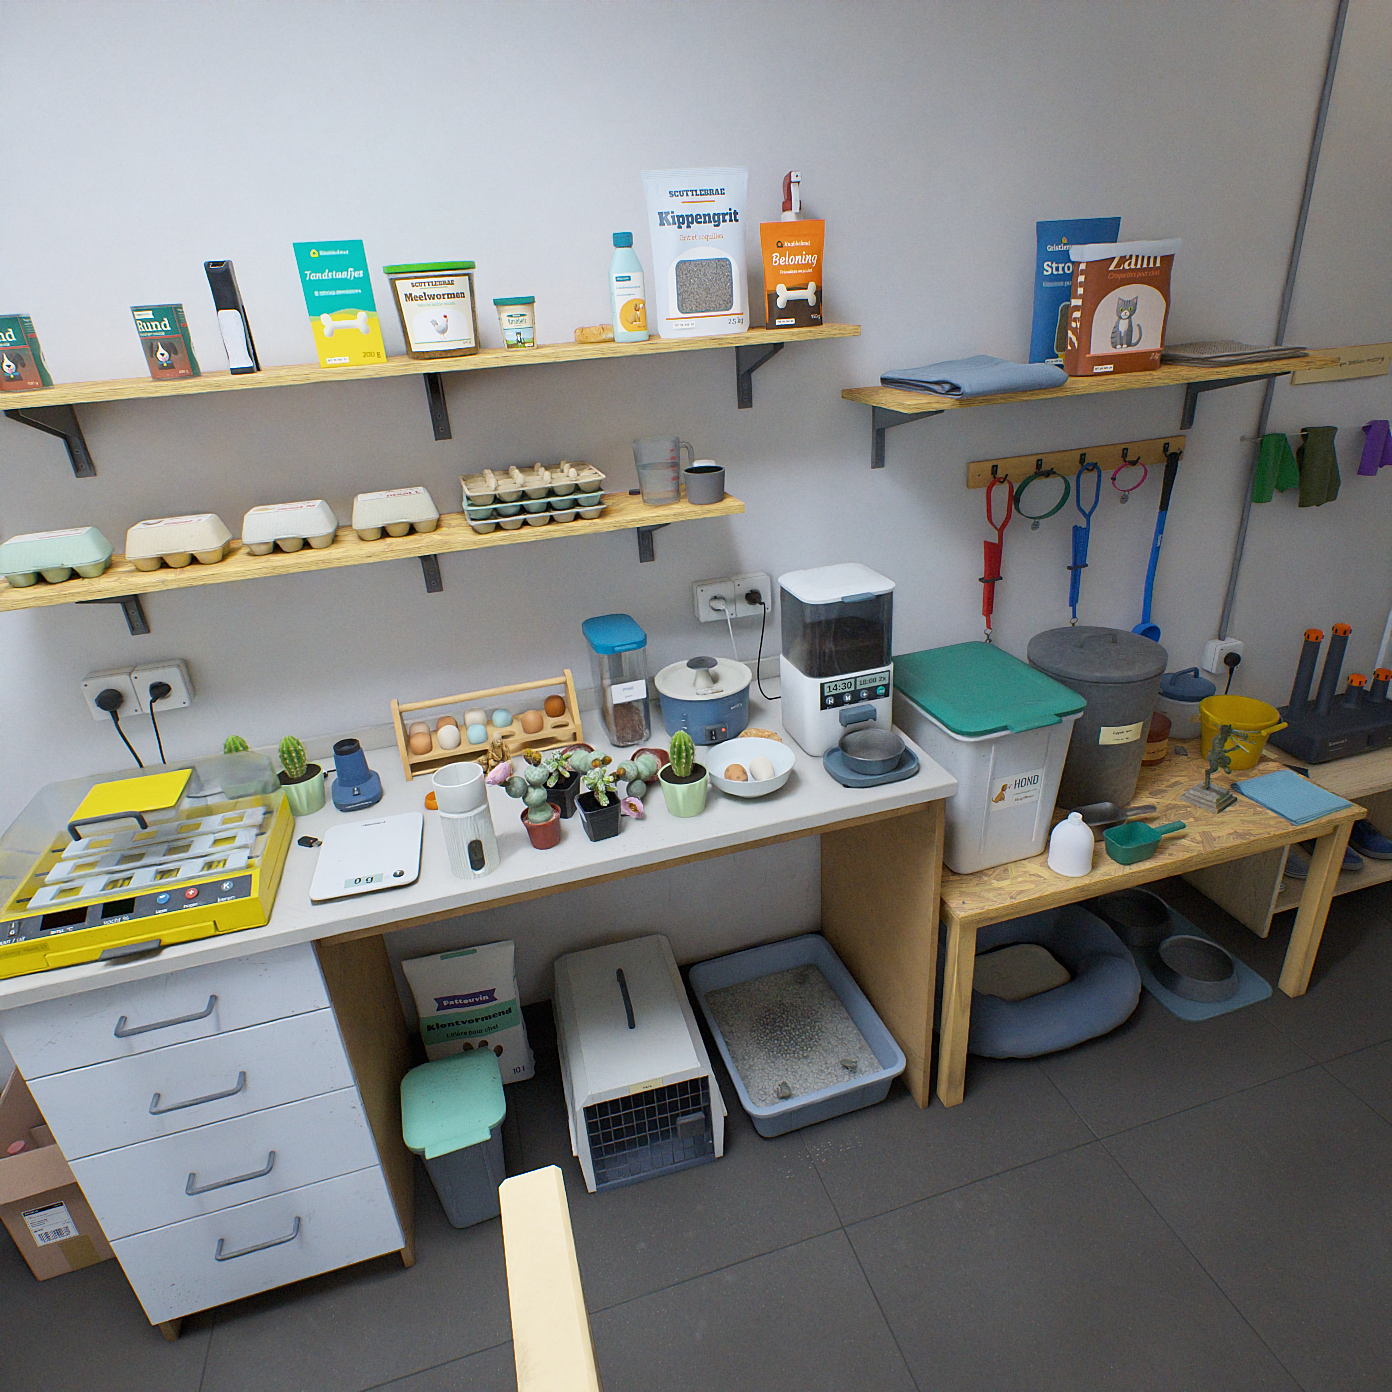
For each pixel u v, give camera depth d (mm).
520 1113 2098
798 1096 2034
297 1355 1643
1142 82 1858
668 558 1961
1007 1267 1708
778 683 2099
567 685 1852
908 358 1942
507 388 1733
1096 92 1839
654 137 1640
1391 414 2389
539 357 1502
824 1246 1767
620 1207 1868
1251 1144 1910
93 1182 1474
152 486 1624
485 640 1913
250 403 1618
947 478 2082
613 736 1853
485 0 1491
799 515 2011
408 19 1472
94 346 1520
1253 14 1870
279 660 1806
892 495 2058
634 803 1575
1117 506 2249
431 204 1580
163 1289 1601
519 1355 215
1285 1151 1890
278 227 1529
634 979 2069
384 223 1571
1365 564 2575
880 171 1777
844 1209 1834
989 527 2165
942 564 2168
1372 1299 1617
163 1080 1439
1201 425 2228
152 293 1514
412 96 1513
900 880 1926
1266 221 2063
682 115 1639
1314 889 2148
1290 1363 1533
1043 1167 1891
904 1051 2072
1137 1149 1915
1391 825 2661
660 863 1604
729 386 1854
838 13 1648
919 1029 1967
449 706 1947
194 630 1739
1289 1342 1562
